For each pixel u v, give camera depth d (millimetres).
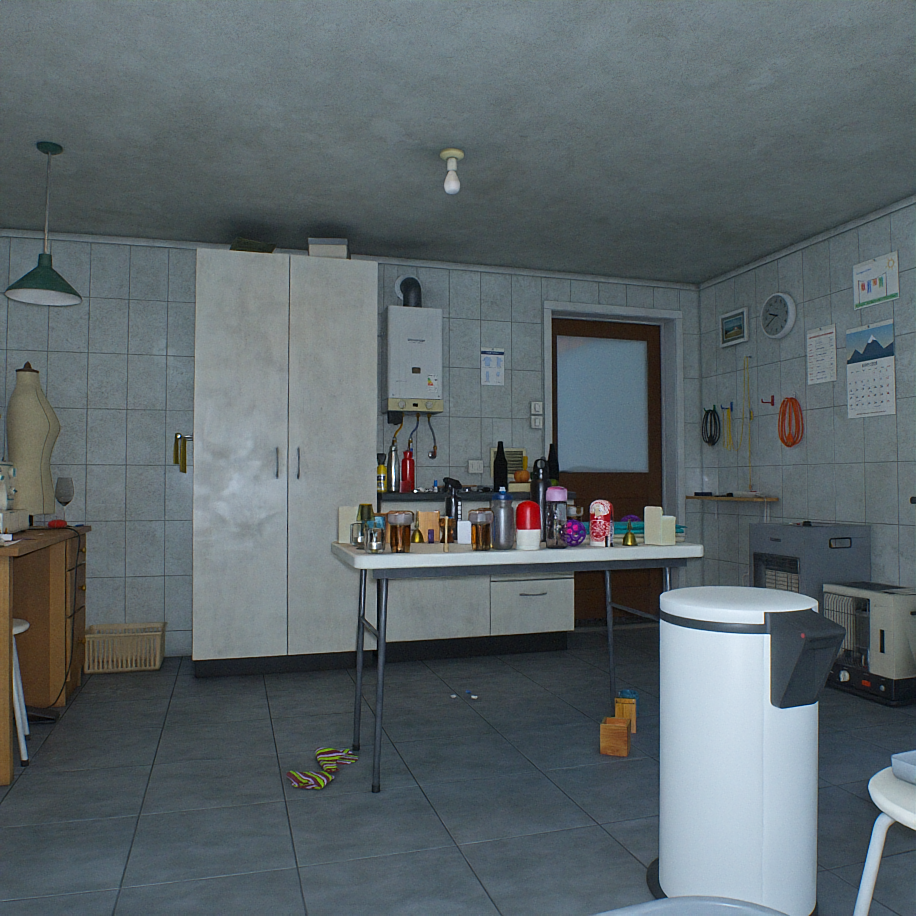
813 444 4102
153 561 4089
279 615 3710
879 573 3659
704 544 5059
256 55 2338
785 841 1537
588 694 3379
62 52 2290
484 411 4664
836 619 3397
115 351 4066
